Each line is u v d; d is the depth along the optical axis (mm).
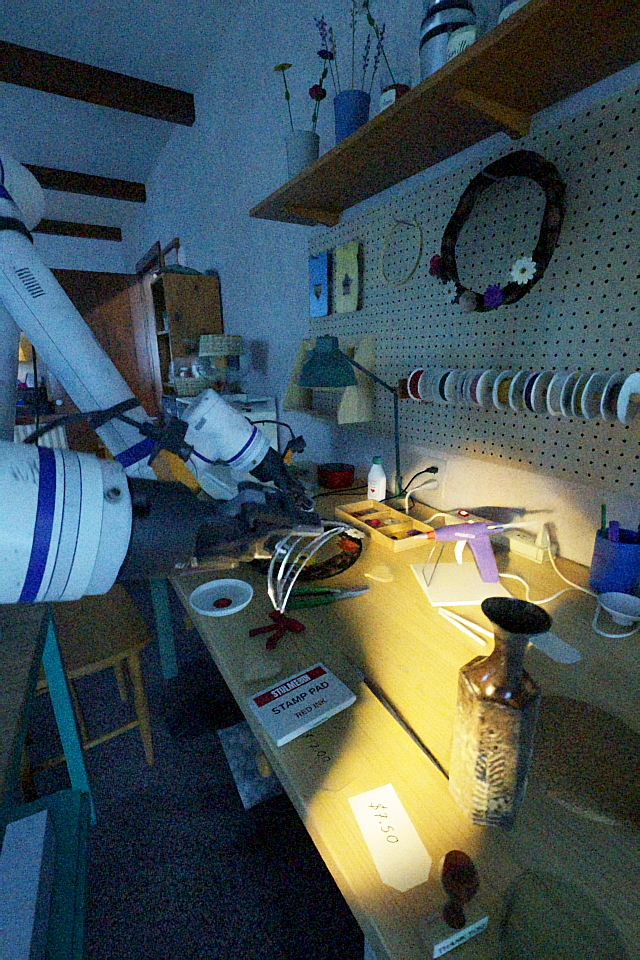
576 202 798
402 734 508
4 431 838
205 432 842
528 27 627
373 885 364
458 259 1037
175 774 1286
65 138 2792
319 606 770
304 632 699
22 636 817
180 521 306
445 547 995
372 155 1021
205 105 2233
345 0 1254
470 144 976
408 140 953
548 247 786
